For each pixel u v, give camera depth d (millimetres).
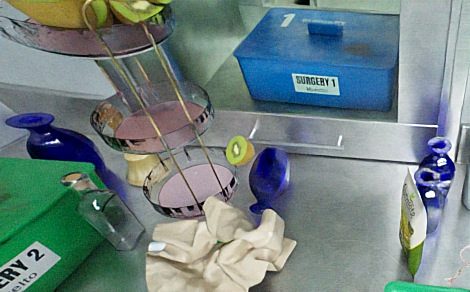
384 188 762
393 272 630
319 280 619
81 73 768
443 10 584
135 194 743
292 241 667
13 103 817
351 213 716
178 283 557
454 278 622
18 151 819
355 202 735
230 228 594
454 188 765
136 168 745
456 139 743
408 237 556
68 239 611
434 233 686
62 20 448
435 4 579
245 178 776
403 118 731
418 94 691
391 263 642
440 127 726
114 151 826
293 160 816
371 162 815
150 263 574
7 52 760
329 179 778
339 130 767
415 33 613
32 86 805
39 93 792
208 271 616
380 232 686
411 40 621
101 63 701
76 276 625
